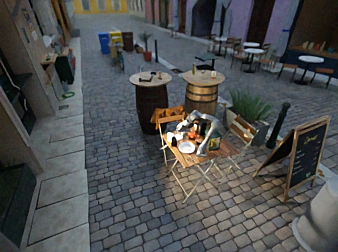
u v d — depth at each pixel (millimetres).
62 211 2270
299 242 1935
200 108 3212
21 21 3536
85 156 3086
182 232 2048
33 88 3768
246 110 3308
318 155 2316
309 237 1850
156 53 7586
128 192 2494
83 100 4837
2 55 3254
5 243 1280
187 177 2695
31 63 3536
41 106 4005
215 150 2093
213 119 1746
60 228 2101
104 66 7385
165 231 2061
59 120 4029
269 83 5666
